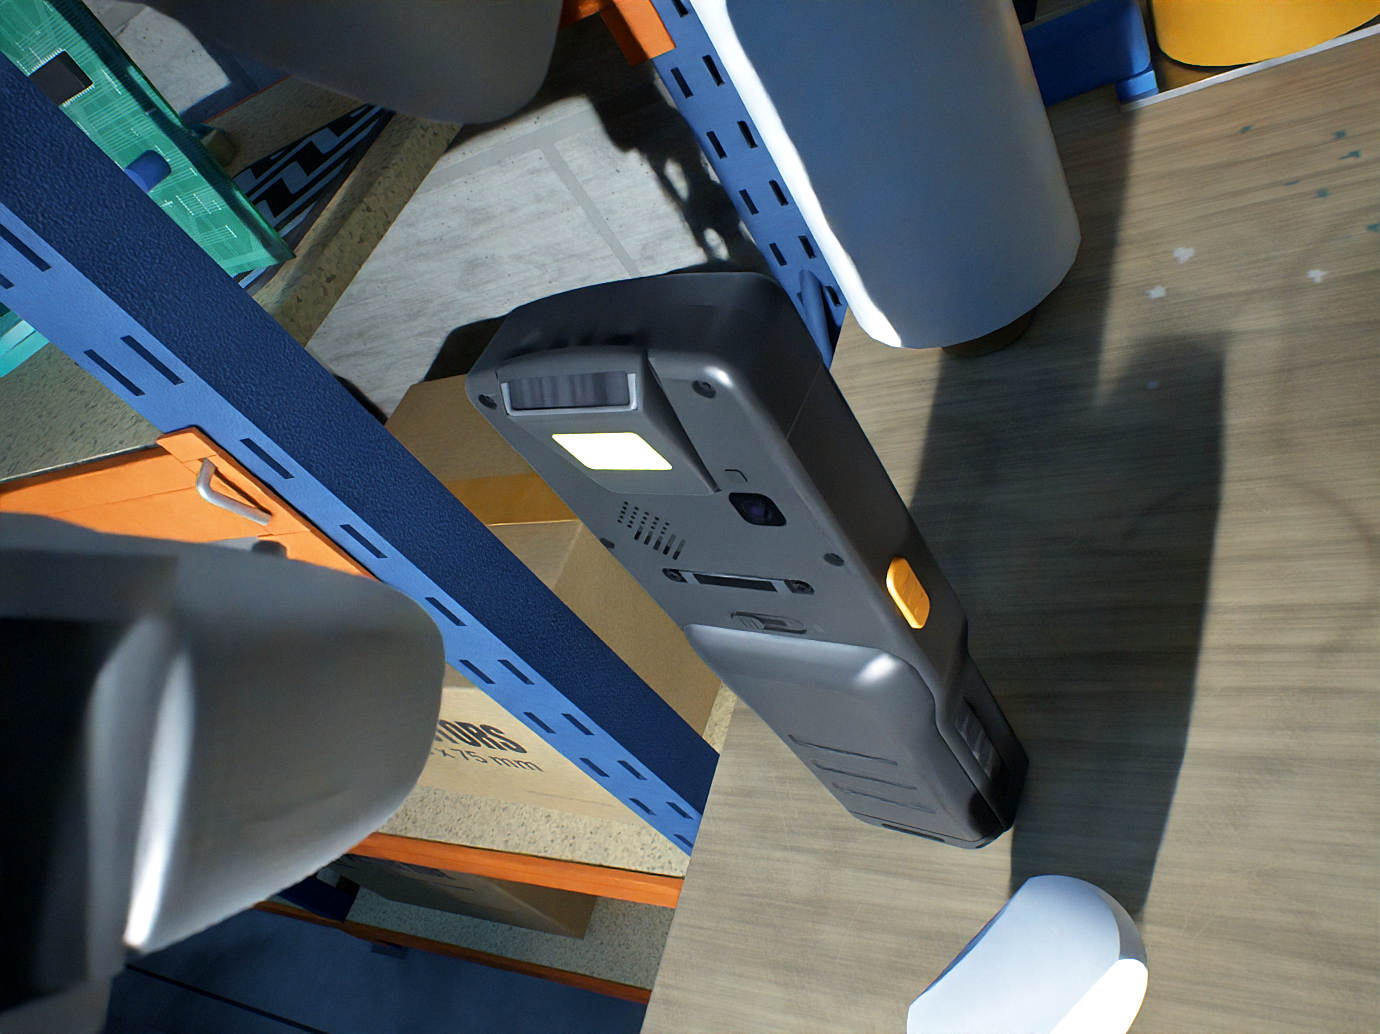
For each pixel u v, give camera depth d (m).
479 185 0.838
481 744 0.674
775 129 0.325
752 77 0.311
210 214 0.416
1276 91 0.410
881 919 0.275
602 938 1.193
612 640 0.654
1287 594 0.276
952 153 0.312
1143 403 0.343
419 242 0.916
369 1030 1.443
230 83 0.828
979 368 0.395
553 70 0.728
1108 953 0.203
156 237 0.310
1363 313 0.321
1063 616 0.307
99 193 0.296
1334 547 0.277
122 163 0.417
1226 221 0.378
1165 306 0.366
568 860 0.726
